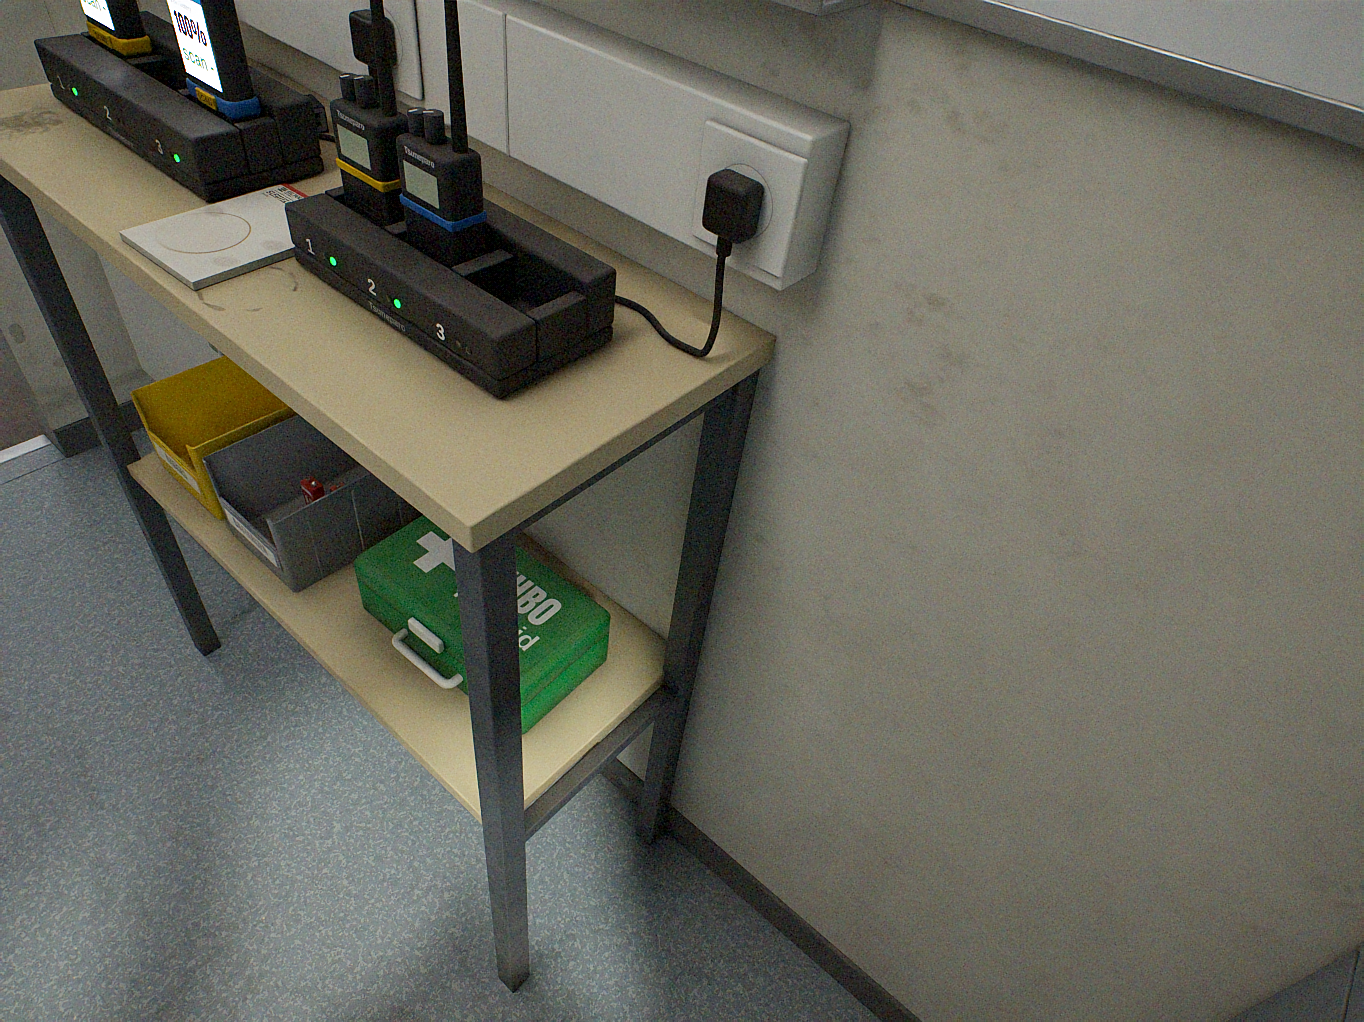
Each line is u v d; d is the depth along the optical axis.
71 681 1.373
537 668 0.886
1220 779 0.630
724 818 1.169
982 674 0.733
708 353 0.649
